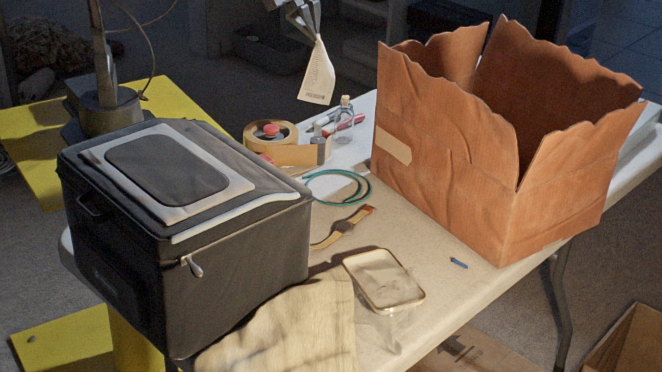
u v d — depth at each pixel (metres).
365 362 1.128
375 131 1.496
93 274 1.176
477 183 1.291
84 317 2.231
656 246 2.650
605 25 4.341
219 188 1.088
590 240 2.663
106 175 1.111
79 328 2.193
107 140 1.192
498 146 1.225
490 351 2.138
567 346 2.069
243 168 1.163
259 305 1.177
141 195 1.069
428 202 1.415
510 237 1.280
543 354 2.203
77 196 1.143
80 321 2.216
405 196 1.475
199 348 1.121
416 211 1.449
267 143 1.529
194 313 1.085
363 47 3.548
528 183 1.228
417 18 3.320
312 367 1.100
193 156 1.156
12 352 2.124
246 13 3.813
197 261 1.041
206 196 1.072
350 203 1.453
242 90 3.490
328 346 1.141
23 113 1.771
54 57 3.406
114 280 1.118
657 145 1.697
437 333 1.196
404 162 1.436
